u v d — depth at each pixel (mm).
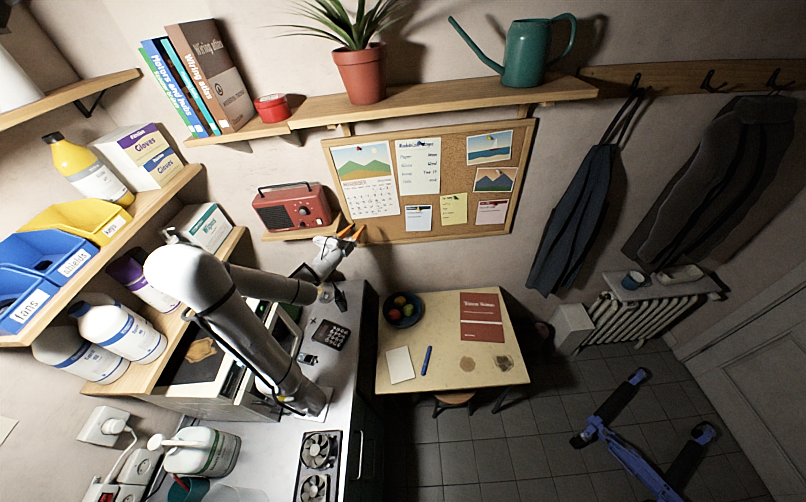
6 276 430
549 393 1636
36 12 543
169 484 764
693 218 943
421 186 938
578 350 1734
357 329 1117
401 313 1328
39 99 462
